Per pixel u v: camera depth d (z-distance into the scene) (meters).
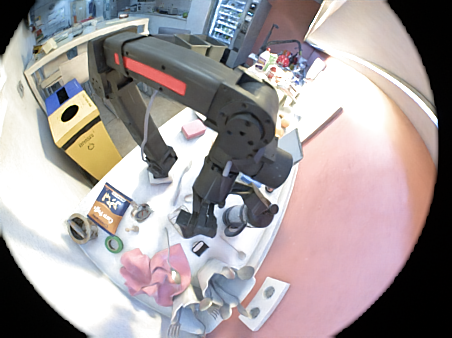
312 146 0.561
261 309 0.149
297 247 0.266
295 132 0.505
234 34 2.117
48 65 0.652
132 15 2.685
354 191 0.206
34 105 0.425
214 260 0.330
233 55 2.460
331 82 0.654
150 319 0.140
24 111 0.253
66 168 0.642
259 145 0.140
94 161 0.790
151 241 0.349
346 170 0.273
